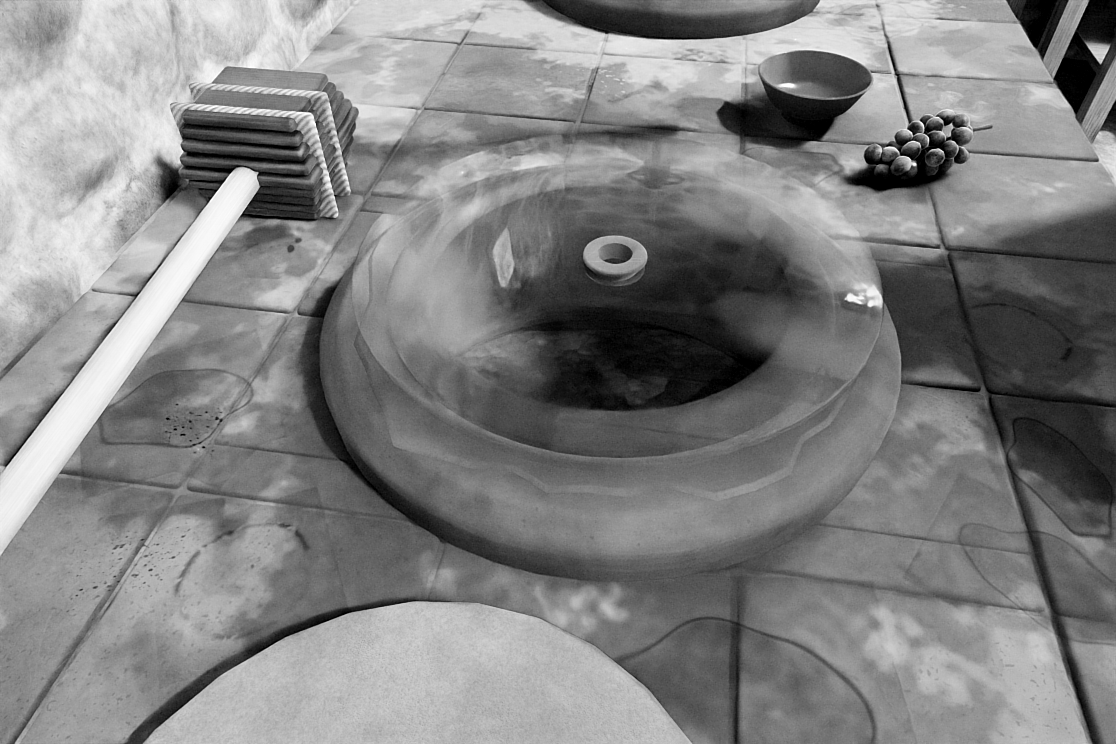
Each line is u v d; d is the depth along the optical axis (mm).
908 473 534
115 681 433
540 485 467
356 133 862
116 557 487
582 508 457
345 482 526
